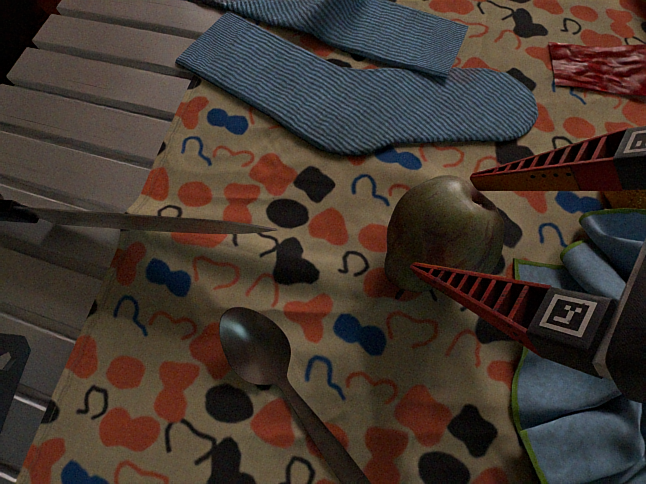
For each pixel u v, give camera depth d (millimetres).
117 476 221
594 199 275
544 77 318
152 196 284
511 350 241
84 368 243
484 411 231
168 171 291
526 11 345
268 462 224
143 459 224
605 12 346
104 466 223
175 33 349
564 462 198
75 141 305
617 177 161
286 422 231
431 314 250
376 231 272
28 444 228
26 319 266
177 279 262
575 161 173
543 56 326
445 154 293
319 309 254
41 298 259
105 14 352
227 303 256
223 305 256
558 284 255
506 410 231
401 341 247
